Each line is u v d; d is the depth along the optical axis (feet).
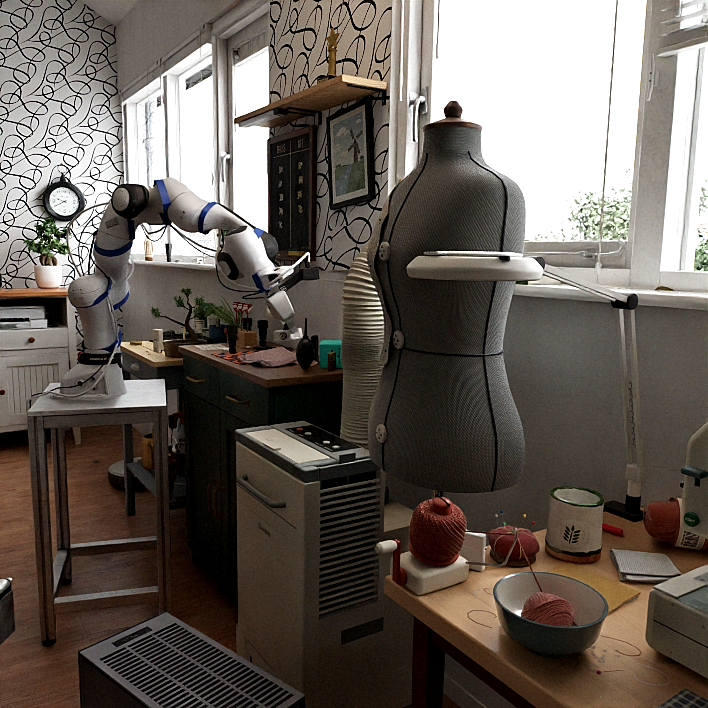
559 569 3.329
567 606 2.650
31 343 13.105
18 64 13.623
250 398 6.594
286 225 8.294
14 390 13.091
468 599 3.062
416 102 6.291
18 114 13.743
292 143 8.020
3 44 13.437
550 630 2.490
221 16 9.871
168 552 7.003
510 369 5.221
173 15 11.357
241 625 6.004
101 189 14.794
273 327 8.738
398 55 6.394
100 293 6.813
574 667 2.568
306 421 6.496
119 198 6.471
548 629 2.490
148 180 14.947
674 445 4.105
